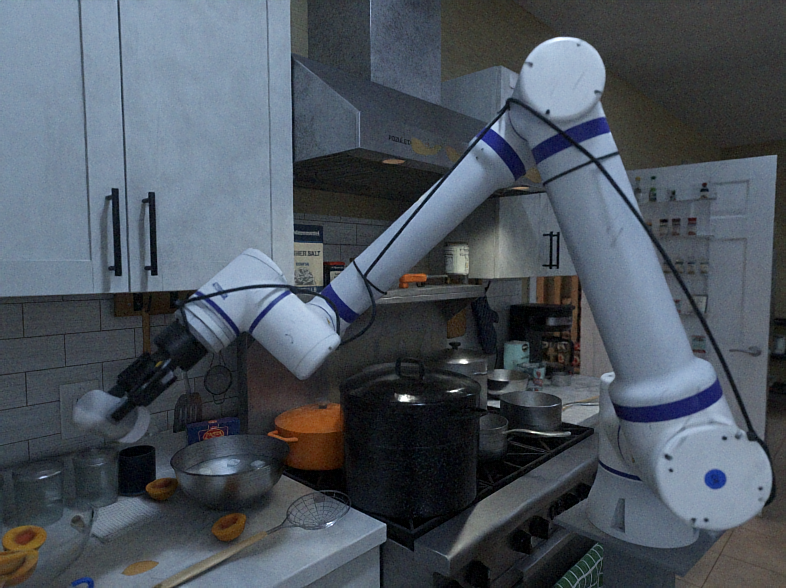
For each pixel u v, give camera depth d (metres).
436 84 1.681
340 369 1.688
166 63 1.021
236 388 1.520
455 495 1.119
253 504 1.166
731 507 0.742
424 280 1.799
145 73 0.985
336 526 1.067
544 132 0.776
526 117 0.789
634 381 0.789
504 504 1.189
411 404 1.074
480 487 1.253
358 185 1.705
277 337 0.840
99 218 0.937
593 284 0.793
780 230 5.459
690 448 0.743
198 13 1.063
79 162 0.918
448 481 1.107
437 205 0.935
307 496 1.204
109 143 0.945
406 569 1.051
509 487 1.279
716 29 2.865
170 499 1.193
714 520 0.746
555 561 1.380
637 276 0.760
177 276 1.045
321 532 1.043
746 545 2.691
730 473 0.740
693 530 0.962
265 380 1.481
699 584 2.363
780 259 5.471
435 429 1.088
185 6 1.043
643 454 0.797
